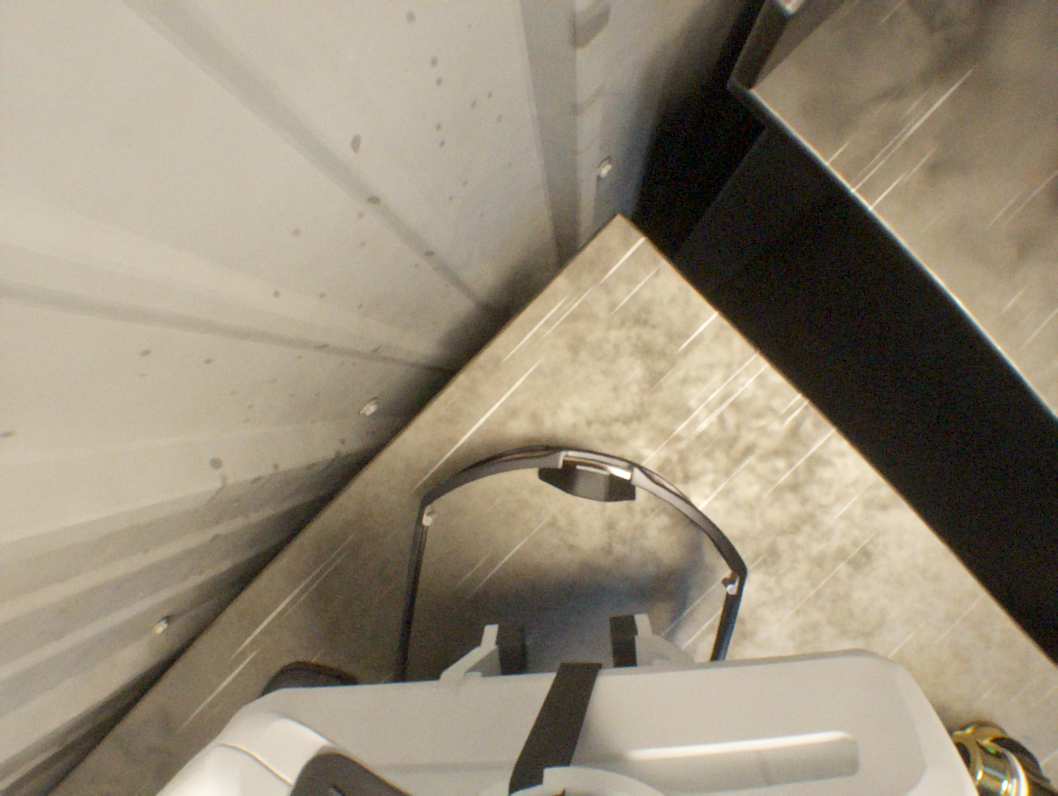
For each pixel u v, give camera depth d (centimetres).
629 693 18.4
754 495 30.7
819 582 30.7
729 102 61.8
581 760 16.2
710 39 39.6
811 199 34.3
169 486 23.9
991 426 49.2
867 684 17.5
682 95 45.9
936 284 26.2
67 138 11.1
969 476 60.8
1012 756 26.2
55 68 10.0
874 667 18.2
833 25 26.0
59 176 11.5
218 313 19.6
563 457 26.2
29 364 14.8
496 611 31.6
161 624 46.2
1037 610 73.5
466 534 31.6
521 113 26.6
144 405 21.1
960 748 26.7
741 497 30.8
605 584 31.3
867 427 75.5
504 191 32.5
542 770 14.0
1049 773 30.2
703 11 34.0
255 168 16.3
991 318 26.0
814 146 26.2
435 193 26.1
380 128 19.0
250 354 24.5
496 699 18.7
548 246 50.5
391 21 15.8
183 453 25.4
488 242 37.1
